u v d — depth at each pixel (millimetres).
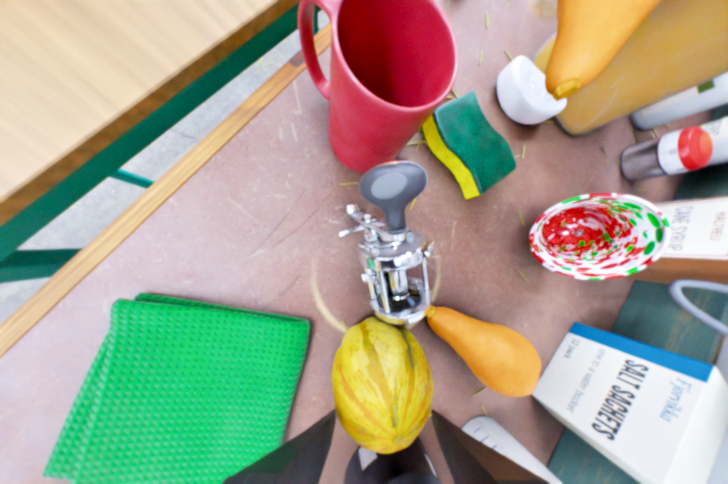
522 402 245
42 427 137
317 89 186
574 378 229
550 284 259
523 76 213
